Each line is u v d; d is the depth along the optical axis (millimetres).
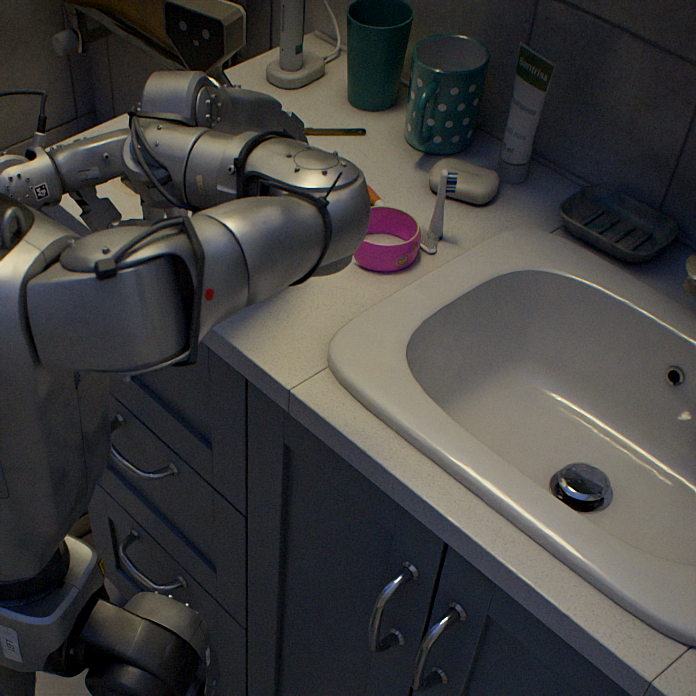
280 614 1298
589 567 830
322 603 1194
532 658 923
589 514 1027
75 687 1768
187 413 1209
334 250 730
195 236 648
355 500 1002
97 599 983
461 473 892
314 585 1185
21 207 668
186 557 1430
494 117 1201
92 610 978
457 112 1144
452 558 924
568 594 829
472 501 886
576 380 1101
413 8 1210
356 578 1099
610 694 849
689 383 1007
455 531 877
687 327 993
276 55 1318
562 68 1099
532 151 1131
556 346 1097
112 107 1833
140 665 965
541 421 1099
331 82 1280
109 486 1522
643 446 1066
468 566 911
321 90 1269
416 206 1131
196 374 1140
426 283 1033
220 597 1408
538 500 868
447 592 960
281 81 1264
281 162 744
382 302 1017
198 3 1096
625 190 1117
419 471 907
